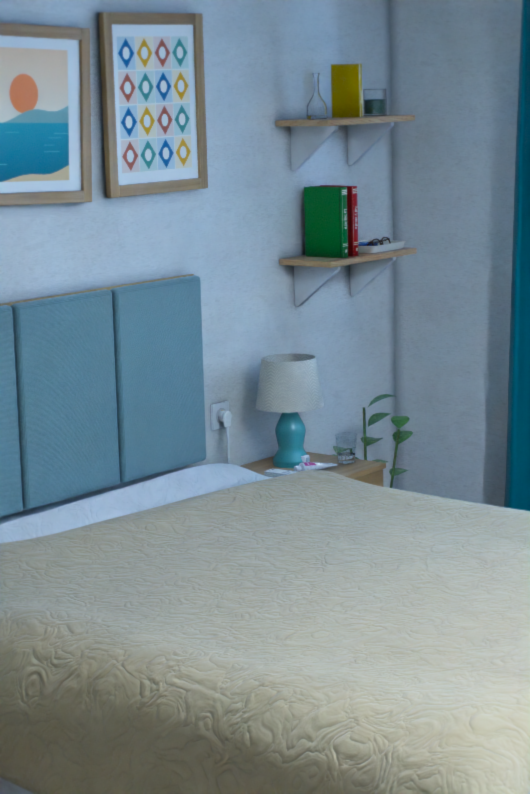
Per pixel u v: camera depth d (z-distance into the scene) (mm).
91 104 5199
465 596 4159
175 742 3582
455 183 6246
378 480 5778
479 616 4004
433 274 6365
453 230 6282
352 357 6324
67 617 3997
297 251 6022
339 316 6242
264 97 5812
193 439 5593
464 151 6202
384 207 6393
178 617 4054
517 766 3212
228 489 5162
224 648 3809
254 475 5513
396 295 6482
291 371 5659
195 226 5605
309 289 5984
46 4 5024
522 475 6003
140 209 5402
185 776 3560
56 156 5071
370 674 3601
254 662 3673
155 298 5396
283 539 4714
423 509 4951
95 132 5222
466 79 6152
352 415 6356
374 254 6002
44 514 4860
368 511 4983
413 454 6545
